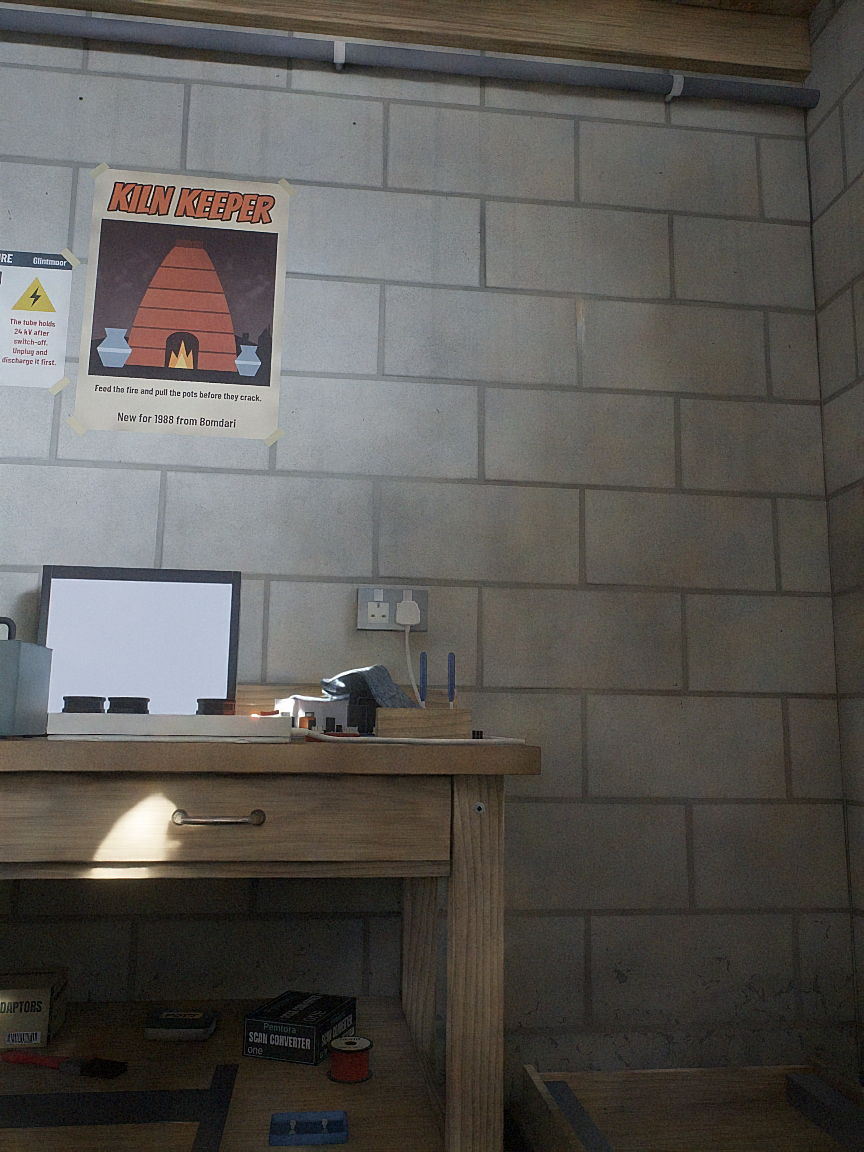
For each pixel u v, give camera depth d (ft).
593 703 6.461
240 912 5.964
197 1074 4.584
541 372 6.811
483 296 6.855
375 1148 3.811
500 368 6.777
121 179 6.655
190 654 5.824
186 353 6.506
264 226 6.729
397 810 3.908
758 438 6.941
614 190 7.126
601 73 7.015
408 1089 4.433
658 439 6.839
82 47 6.792
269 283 6.663
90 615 5.788
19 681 3.869
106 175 6.646
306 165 6.850
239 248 6.678
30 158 6.610
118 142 6.703
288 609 6.313
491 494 6.617
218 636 5.862
